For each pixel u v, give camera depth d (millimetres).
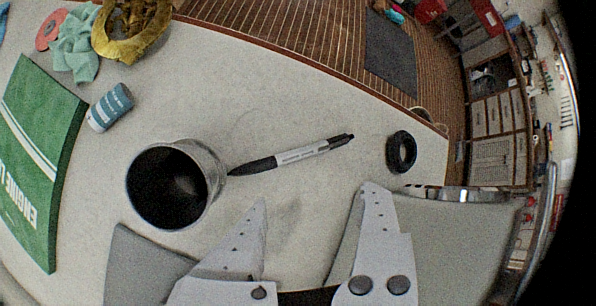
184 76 180
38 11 156
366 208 71
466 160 1242
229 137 176
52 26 152
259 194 169
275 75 196
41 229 94
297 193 175
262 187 171
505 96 814
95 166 145
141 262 126
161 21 160
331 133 193
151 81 173
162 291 121
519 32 664
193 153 76
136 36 154
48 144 121
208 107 178
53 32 153
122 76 169
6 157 95
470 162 1145
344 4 1288
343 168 187
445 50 1540
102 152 150
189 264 135
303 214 171
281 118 187
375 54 1224
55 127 127
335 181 183
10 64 129
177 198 129
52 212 109
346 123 198
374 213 66
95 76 163
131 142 158
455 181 1180
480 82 1216
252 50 197
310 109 194
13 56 133
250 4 1130
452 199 83
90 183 140
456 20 1371
